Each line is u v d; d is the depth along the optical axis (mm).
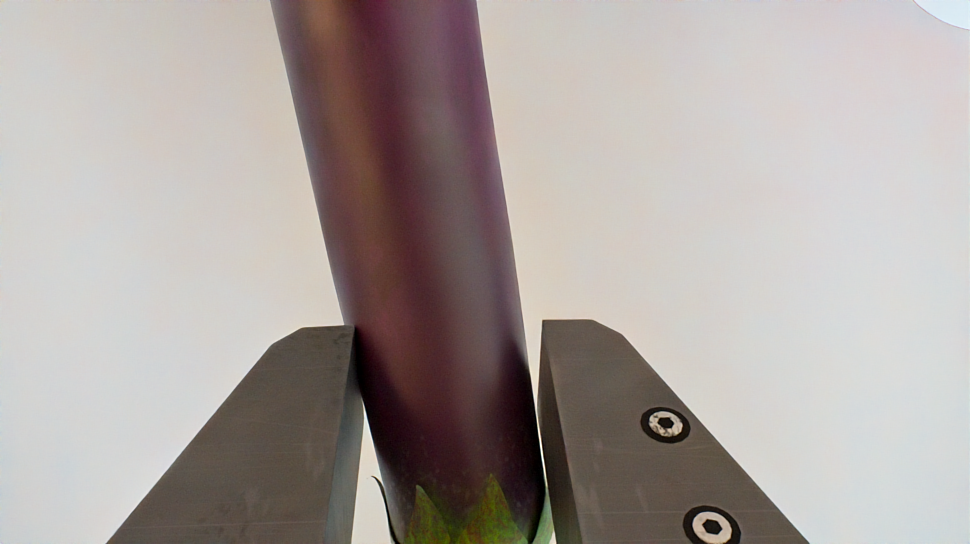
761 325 247
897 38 237
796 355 248
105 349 243
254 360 245
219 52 234
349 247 151
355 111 152
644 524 113
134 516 114
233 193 239
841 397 250
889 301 247
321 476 120
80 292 241
